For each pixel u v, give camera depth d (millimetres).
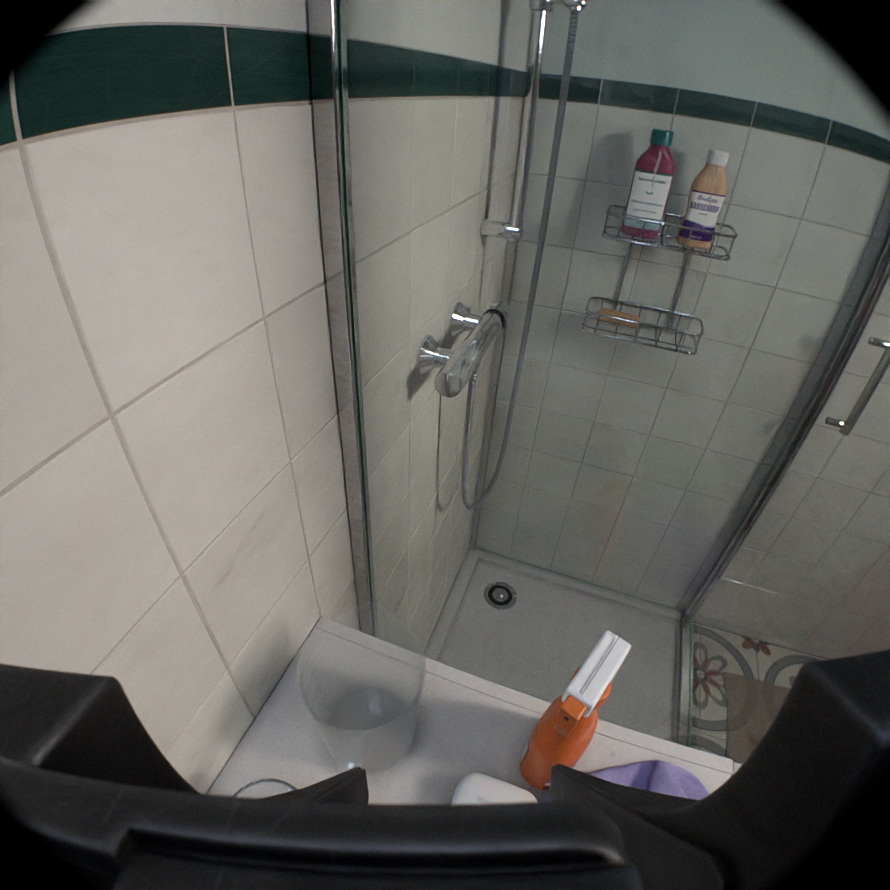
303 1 315
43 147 193
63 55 182
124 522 302
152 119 244
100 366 259
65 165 207
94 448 268
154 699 365
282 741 516
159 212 267
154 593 342
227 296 340
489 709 556
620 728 539
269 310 389
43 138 193
